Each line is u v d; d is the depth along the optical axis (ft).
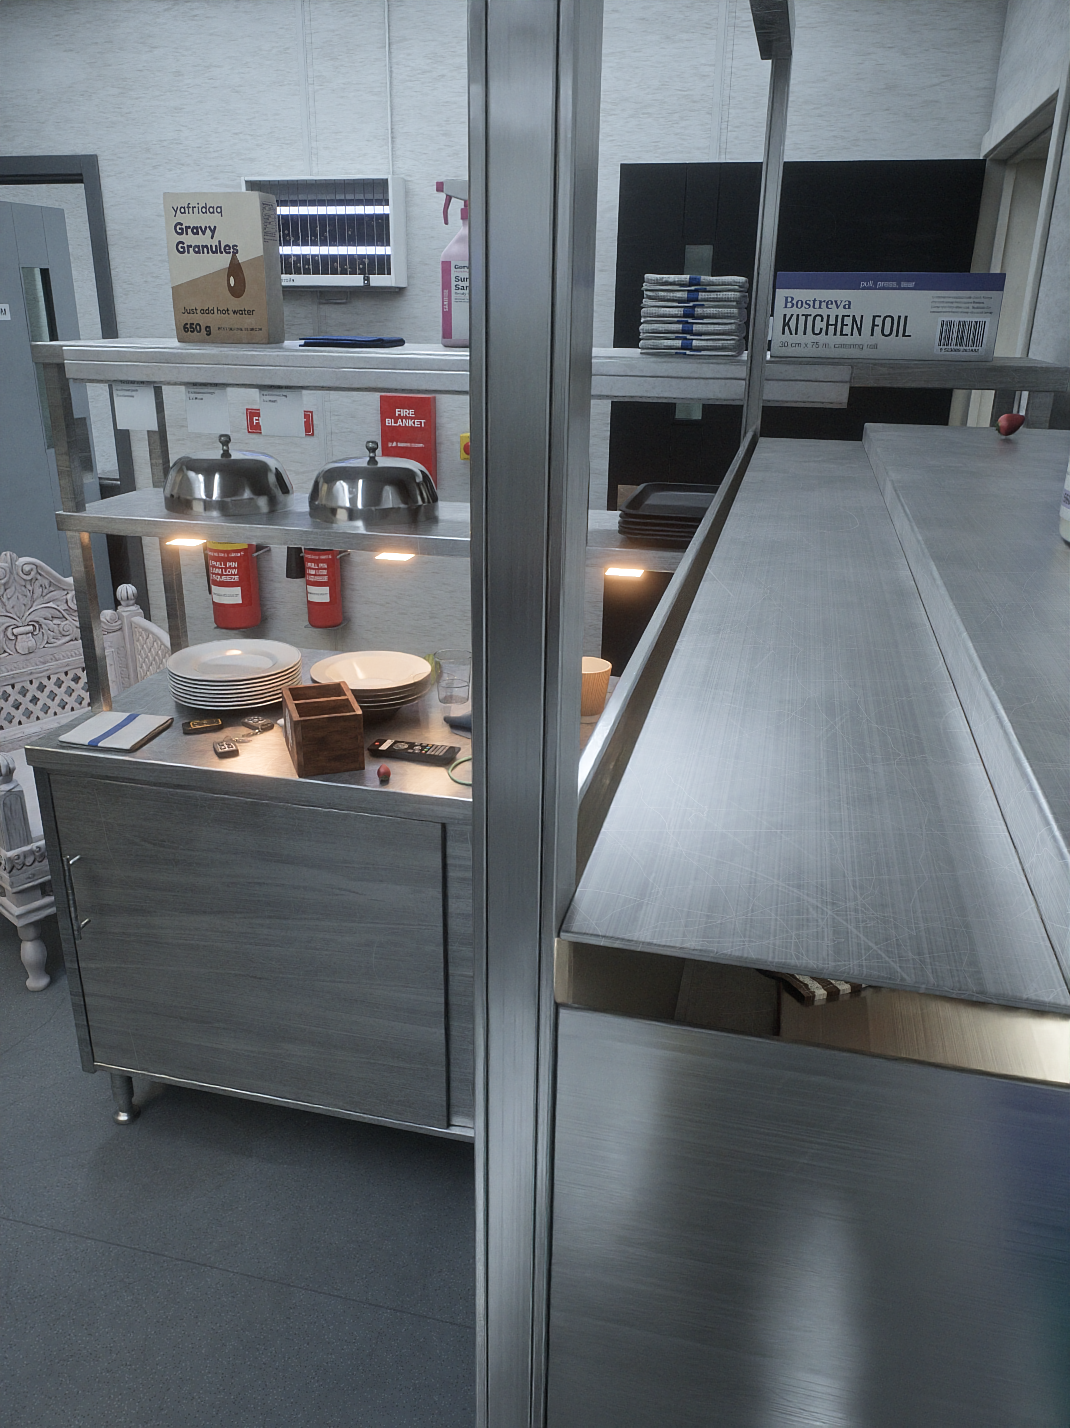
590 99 0.710
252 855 6.429
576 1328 1.052
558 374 0.731
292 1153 7.393
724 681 1.505
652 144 9.871
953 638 1.550
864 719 1.372
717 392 5.324
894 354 5.417
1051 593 1.704
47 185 15.669
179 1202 6.979
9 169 11.393
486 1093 0.964
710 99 9.635
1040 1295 0.907
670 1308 1.013
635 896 0.954
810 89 9.422
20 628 10.128
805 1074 0.889
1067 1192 0.867
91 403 17.119
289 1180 7.166
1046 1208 0.877
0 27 10.950
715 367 5.286
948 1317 0.938
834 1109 0.894
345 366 5.737
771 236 4.096
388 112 10.287
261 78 10.504
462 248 6.039
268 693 7.011
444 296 6.140
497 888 0.884
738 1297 0.988
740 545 2.367
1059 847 0.906
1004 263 9.375
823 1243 0.944
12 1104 7.809
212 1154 7.375
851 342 5.450
